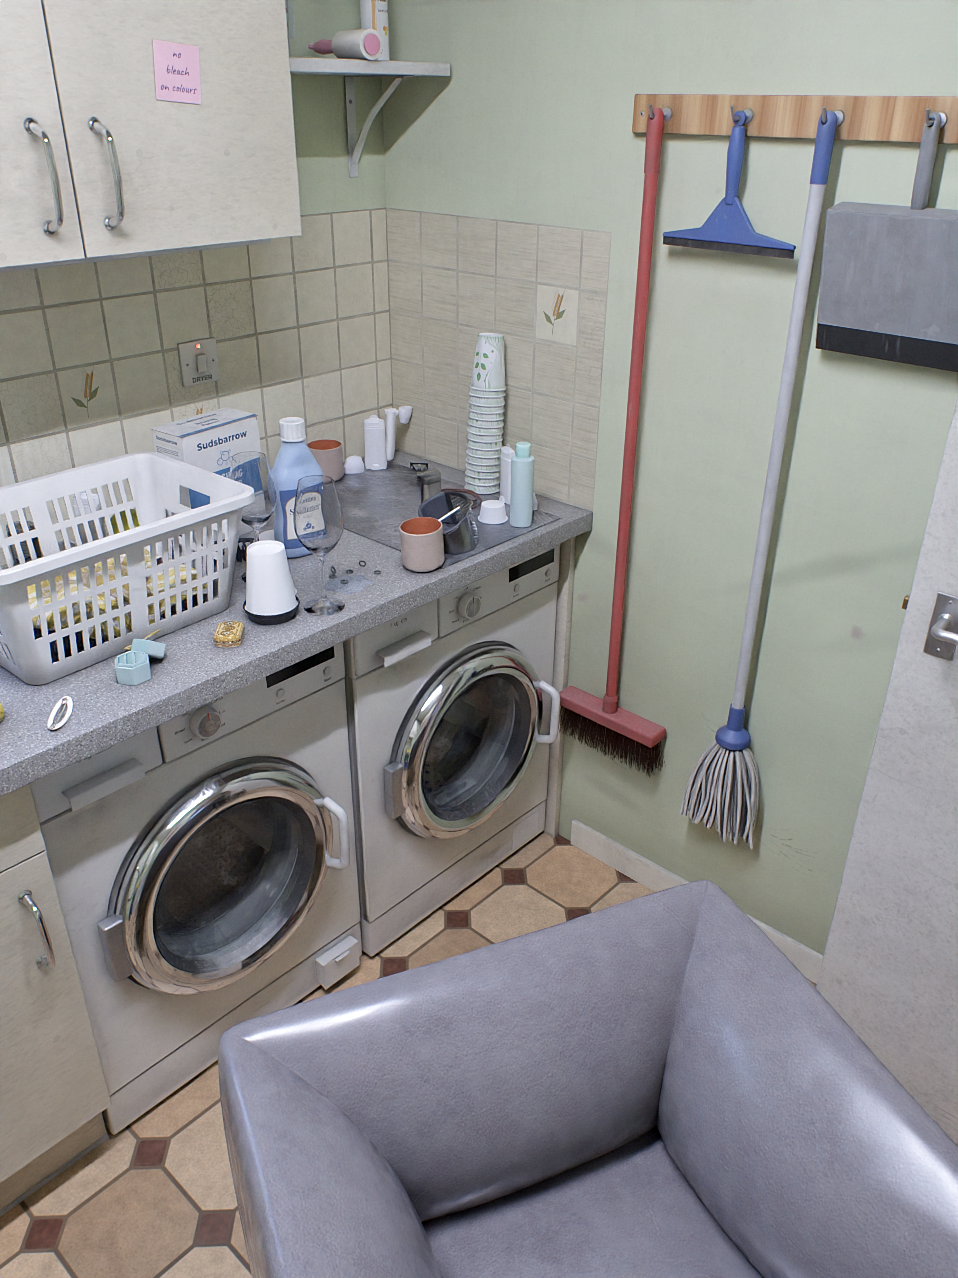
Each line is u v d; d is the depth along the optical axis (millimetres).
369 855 2065
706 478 1917
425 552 1825
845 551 1775
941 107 1419
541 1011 1228
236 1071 1113
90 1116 1691
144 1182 1757
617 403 1996
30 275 1724
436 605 1949
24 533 1658
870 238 1500
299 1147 1043
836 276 1564
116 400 1916
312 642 1648
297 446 1820
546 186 1931
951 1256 974
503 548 1957
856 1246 1029
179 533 1551
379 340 2349
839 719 1904
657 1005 1286
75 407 1861
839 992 1875
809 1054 1152
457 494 1998
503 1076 1192
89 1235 1675
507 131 1947
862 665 1831
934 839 1630
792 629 1905
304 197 2072
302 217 2084
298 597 1759
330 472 2247
